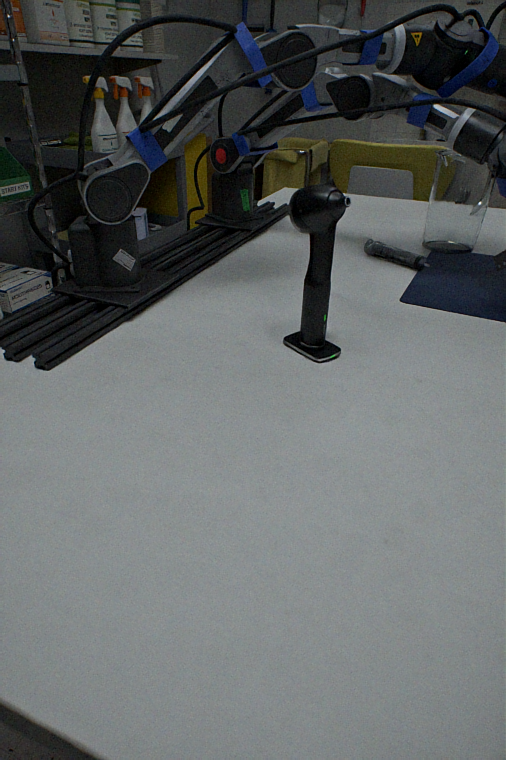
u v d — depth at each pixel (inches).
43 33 64.41
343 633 11.80
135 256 26.85
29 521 14.48
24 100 55.08
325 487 15.90
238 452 17.26
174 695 10.58
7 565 13.21
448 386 21.26
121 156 24.28
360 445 17.74
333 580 13.01
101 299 25.84
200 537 14.09
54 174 83.48
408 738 10.03
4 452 17.02
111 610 12.17
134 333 24.87
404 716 10.36
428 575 13.22
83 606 12.25
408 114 28.67
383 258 35.92
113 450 17.21
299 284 31.17
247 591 12.67
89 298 26.11
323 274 21.29
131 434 17.98
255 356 23.13
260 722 10.19
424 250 37.73
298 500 15.39
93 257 26.11
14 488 15.59
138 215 78.75
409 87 28.85
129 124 72.16
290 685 10.80
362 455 17.28
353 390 20.82
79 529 14.26
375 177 78.17
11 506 14.96
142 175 24.10
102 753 9.71
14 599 12.39
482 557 13.76
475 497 15.70
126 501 15.20
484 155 27.40
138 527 14.35
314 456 17.17
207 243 36.29
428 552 13.85
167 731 10.03
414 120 28.71
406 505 15.32
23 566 13.19
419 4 101.41
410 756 9.78
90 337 23.70
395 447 17.69
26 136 76.86
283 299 29.05
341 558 13.60
